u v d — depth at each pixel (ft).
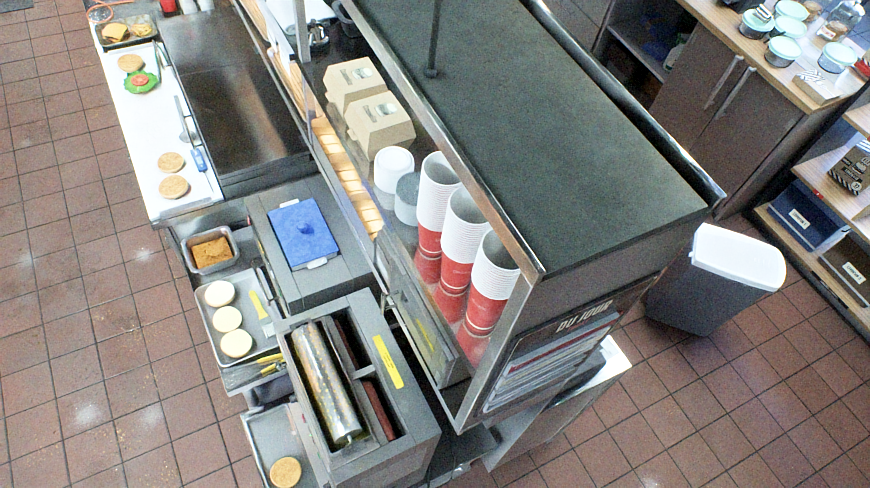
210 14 7.797
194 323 8.877
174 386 8.305
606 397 8.857
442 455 6.373
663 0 10.297
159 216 6.314
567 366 3.927
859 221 9.341
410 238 3.957
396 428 4.857
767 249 8.310
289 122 6.818
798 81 8.772
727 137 10.107
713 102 10.090
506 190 2.556
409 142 4.323
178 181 6.457
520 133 2.767
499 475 8.053
